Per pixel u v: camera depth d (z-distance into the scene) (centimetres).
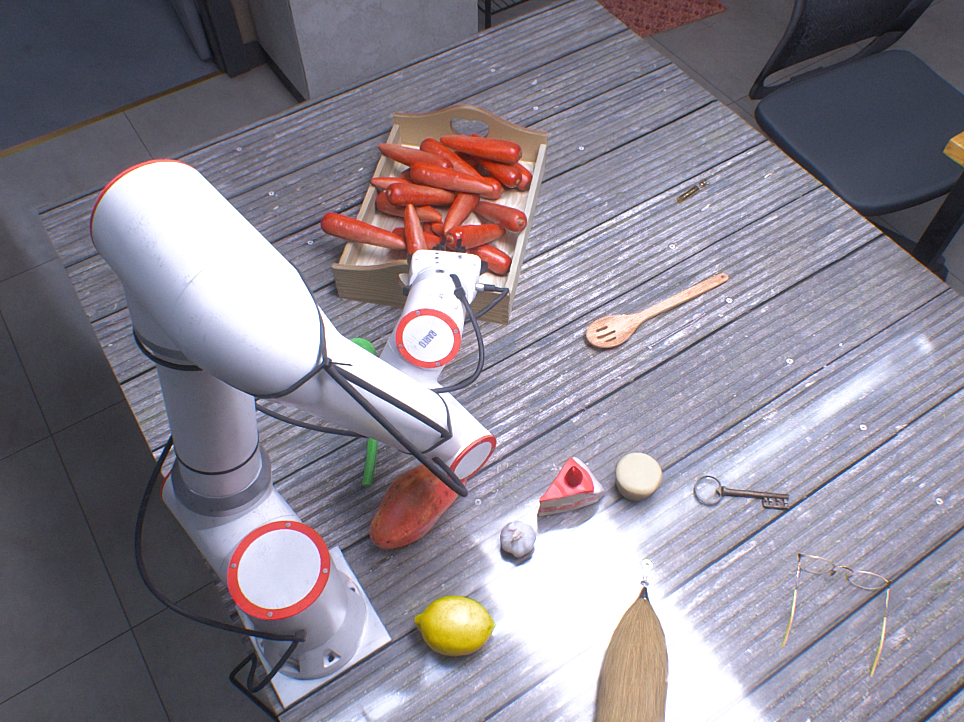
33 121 283.4
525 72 177.4
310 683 107.0
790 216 153.5
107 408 219.4
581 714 105.6
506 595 114.2
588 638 110.9
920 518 120.1
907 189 198.4
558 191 157.5
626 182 158.7
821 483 123.3
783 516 120.4
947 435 127.7
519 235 143.3
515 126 154.6
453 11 277.1
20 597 191.2
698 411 130.3
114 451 212.3
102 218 70.0
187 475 93.0
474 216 152.5
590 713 105.6
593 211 154.5
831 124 210.2
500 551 117.7
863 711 105.6
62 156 273.6
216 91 291.7
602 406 131.0
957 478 123.6
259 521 97.3
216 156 163.5
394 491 114.3
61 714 177.0
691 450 126.5
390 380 79.1
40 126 282.0
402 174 156.1
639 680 101.7
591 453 126.3
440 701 106.5
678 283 144.8
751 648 110.0
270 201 156.5
